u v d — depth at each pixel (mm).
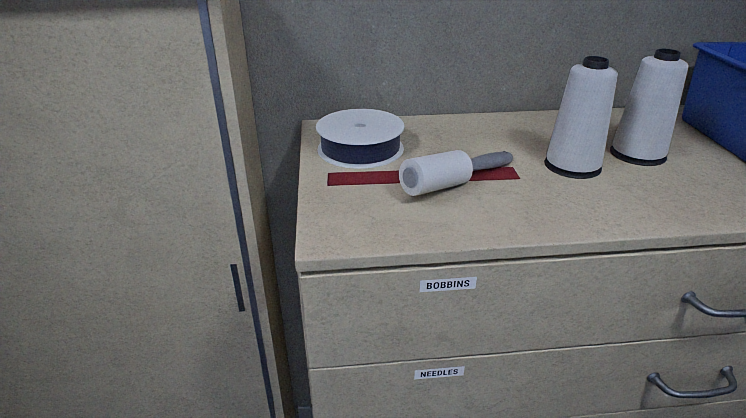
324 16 904
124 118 782
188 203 872
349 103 995
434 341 720
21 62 723
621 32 974
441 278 658
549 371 782
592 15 951
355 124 869
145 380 1090
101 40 719
